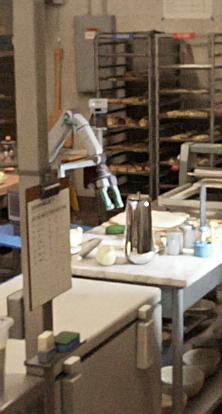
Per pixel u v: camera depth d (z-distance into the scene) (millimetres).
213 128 7679
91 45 8607
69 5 8764
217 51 8229
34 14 2262
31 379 2415
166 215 4303
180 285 3377
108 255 3541
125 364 3145
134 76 8200
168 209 4505
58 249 2433
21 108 2320
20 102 2318
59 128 4196
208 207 4351
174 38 7669
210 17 8195
